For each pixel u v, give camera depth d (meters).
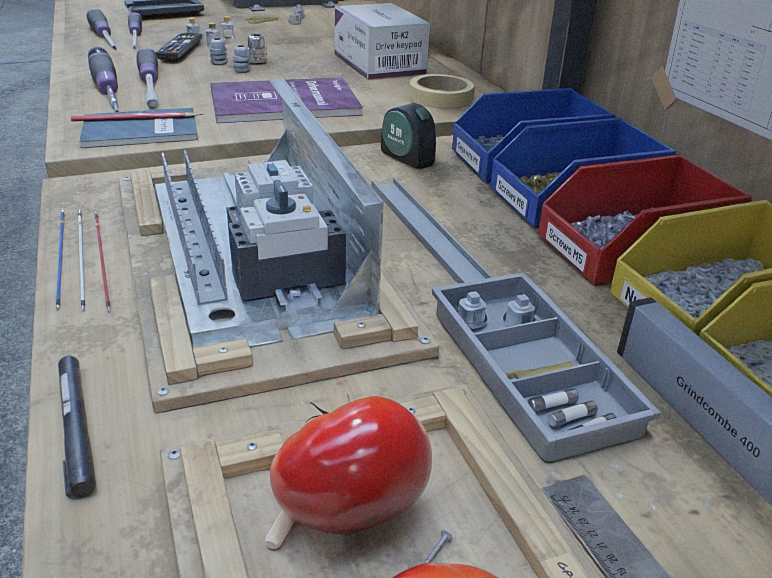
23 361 1.979
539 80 1.101
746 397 0.487
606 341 0.623
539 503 0.442
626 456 0.510
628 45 0.900
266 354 0.574
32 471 0.479
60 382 0.537
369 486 0.380
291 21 1.523
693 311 0.631
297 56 1.324
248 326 0.589
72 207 0.798
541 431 0.491
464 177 0.899
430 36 1.440
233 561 0.400
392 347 0.587
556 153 0.873
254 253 0.591
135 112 1.028
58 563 0.421
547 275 0.711
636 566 0.428
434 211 0.818
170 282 0.634
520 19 1.122
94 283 0.672
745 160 0.757
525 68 1.132
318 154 0.704
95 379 0.560
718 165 0.794
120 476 0.479
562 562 0.406
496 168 0.848
